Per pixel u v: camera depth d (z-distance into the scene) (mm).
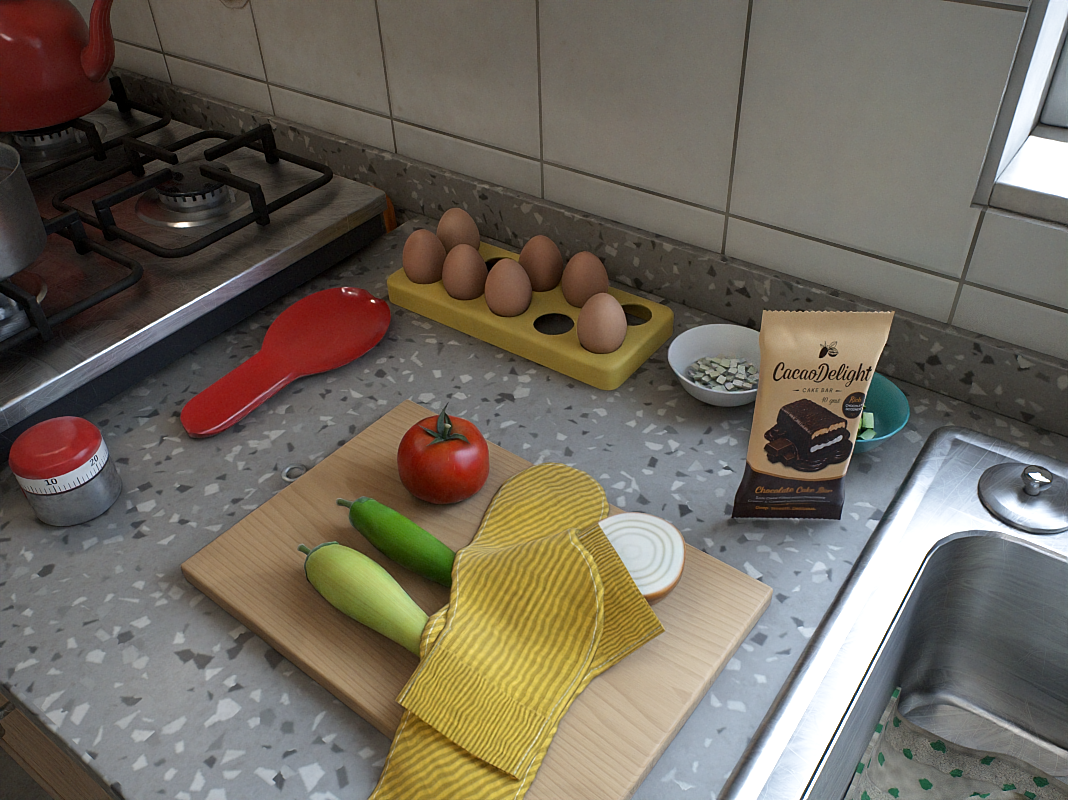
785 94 713
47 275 828
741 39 711
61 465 640
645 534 583
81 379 728
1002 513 645
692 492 680
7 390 698
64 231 859
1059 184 657
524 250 843
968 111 641
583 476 669
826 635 574
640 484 688
